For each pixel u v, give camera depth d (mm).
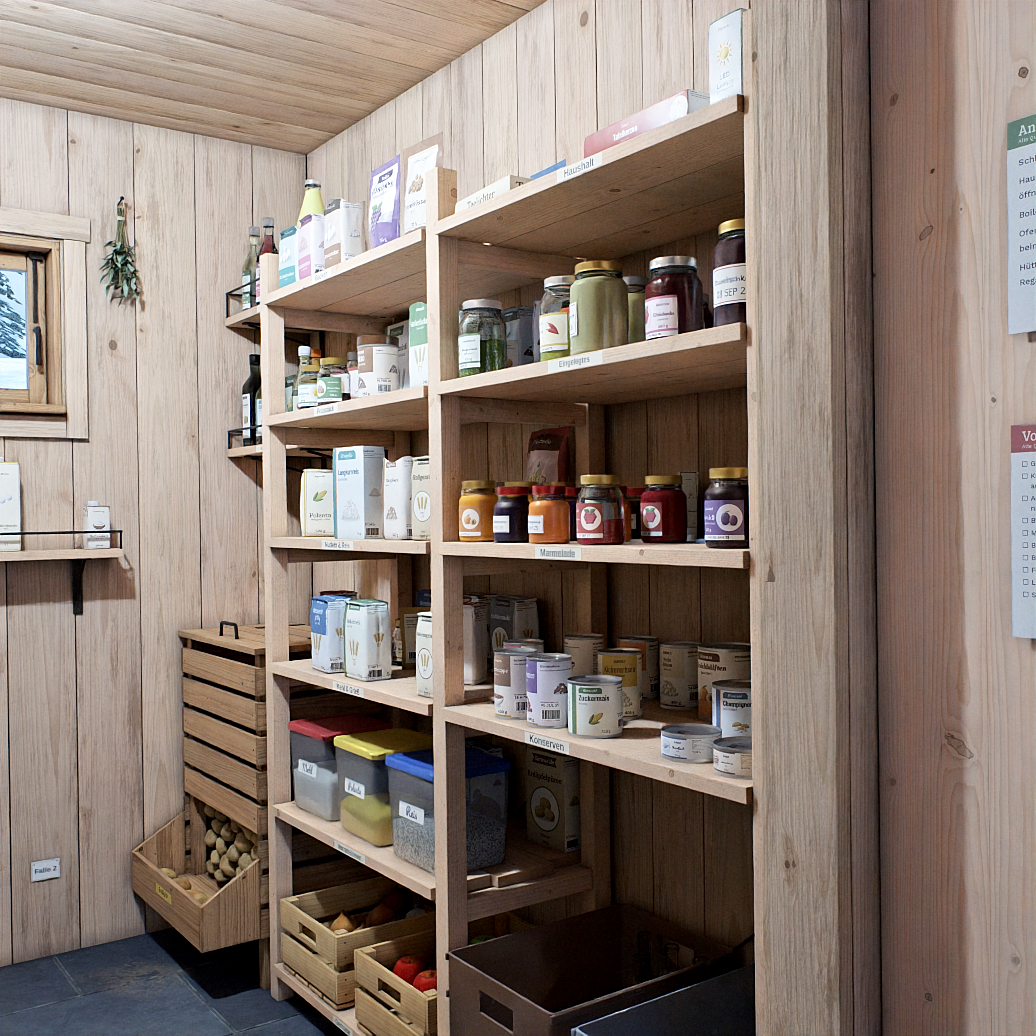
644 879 2102
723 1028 1791
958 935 1162
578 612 2167
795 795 1250
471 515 1896
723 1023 1791
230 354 3144
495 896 2013
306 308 2606
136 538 2990
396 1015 2116
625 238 1977
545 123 2322
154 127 3023
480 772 2061
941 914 1178
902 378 1208
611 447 2162
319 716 2697
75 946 2895
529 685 1752
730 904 1920
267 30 2437
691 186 1664
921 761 1195
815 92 1212
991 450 1124
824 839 1217
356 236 2305
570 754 1638
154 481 3019
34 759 2838
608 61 2154
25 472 2829
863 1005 1227
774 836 1276
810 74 1217
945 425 1166
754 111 1292
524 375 1719
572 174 1613
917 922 1202
